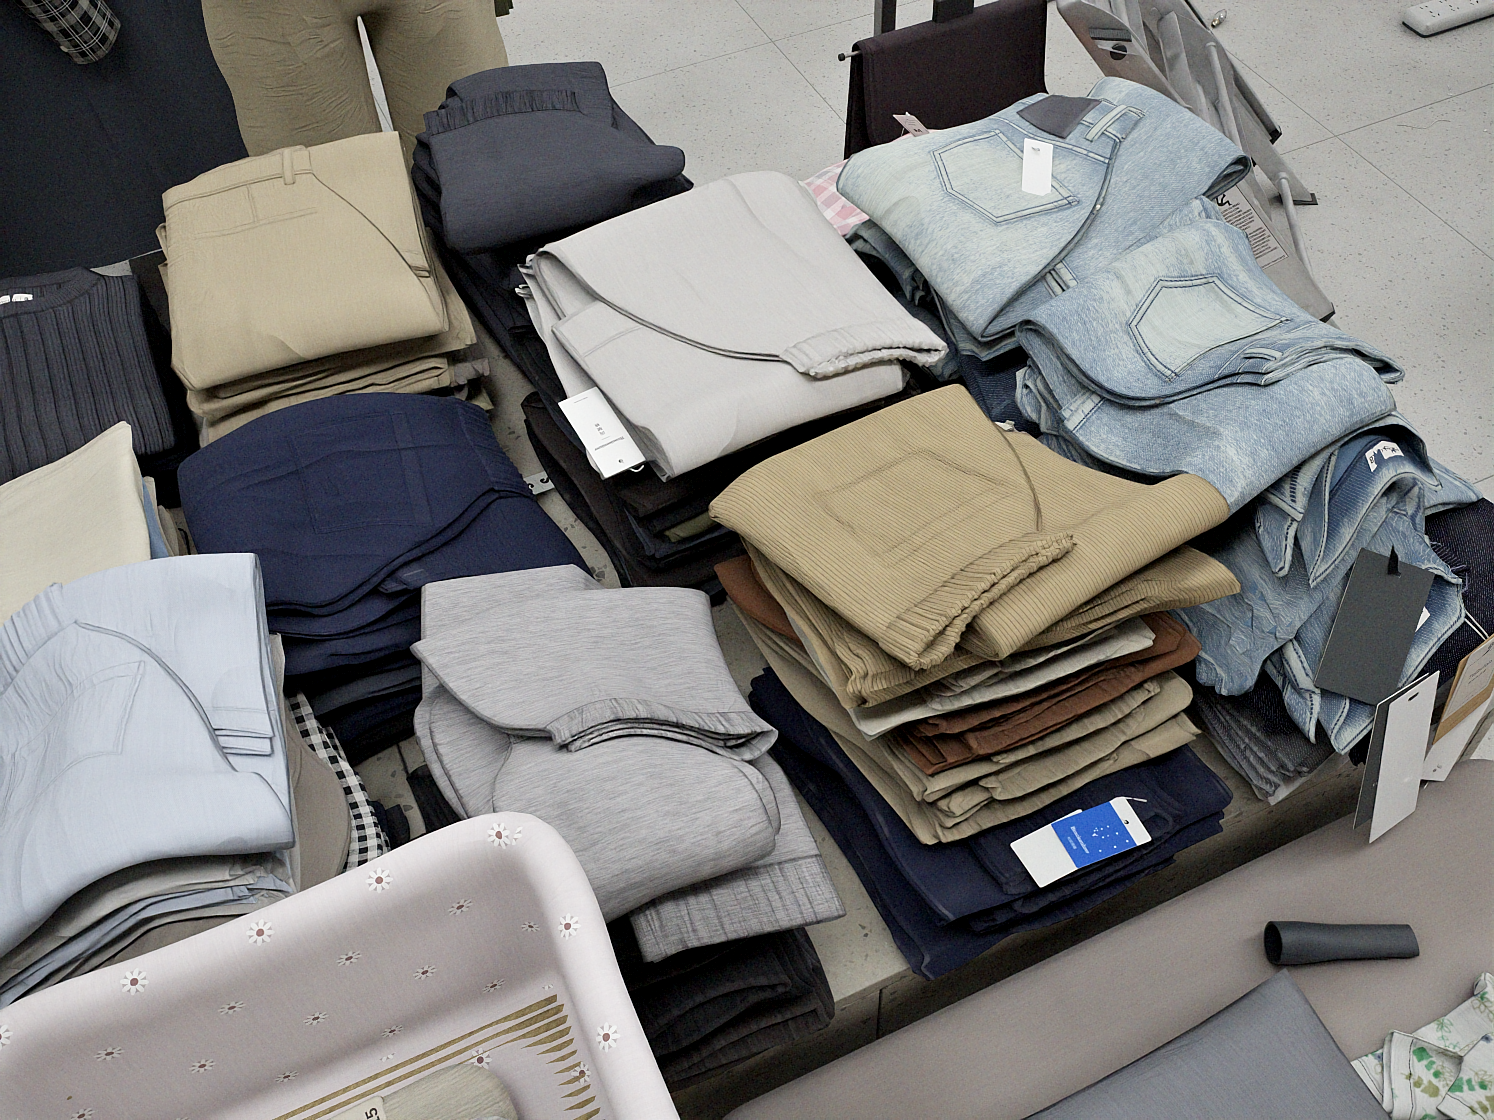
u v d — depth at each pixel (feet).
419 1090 2.667
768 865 3.570
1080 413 4.314
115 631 3.700
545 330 4.672
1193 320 4.315
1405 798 4.276
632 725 3.503
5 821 3.320
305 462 4.452
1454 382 7.547
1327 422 3.707
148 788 3.190
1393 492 3.944
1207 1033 3.876
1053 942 4.439
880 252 5.014
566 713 3.612
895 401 4.578
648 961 3.343
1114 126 4.803
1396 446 3.870
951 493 3.920
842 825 4.287
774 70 9.634
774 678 4.472
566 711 3.628
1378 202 8.524
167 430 5.065
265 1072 2.649
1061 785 3.985
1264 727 4.074
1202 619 4.052
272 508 4.354
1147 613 3.921
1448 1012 4.090
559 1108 2.723
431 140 5.360
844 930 4.134
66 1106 2.455
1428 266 8.142
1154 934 4.279
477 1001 2.820
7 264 7.511
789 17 10.051
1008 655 3.667
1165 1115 3.662
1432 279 8.071
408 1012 2.717
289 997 2.503
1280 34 9.705
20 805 3.352
